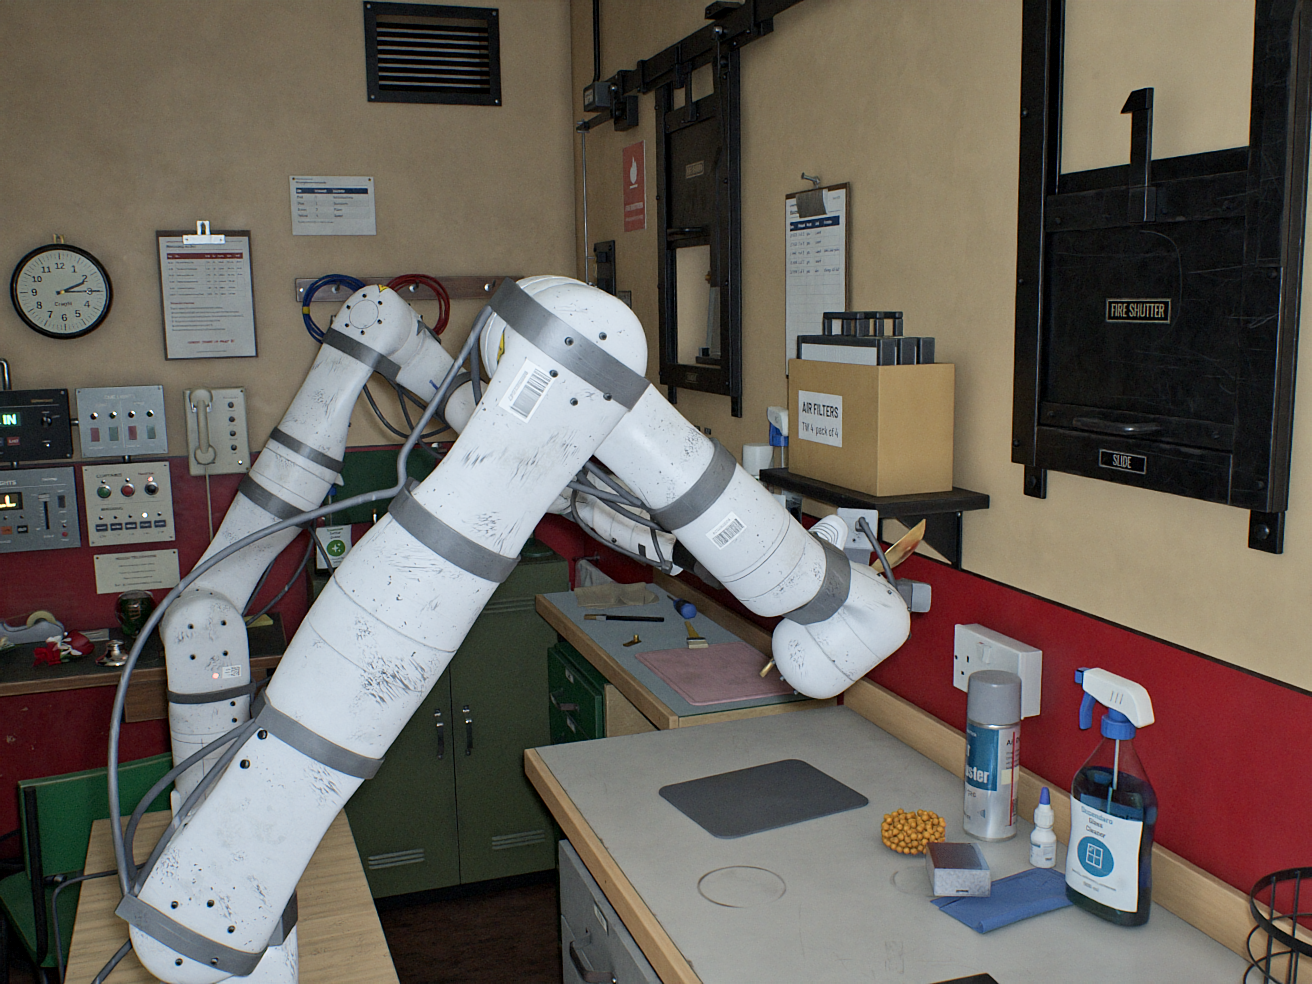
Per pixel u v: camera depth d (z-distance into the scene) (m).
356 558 0.749
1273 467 1.124
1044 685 1.513
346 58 3.086
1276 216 1.047
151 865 0.734
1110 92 1.325
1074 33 1.372
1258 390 1.130
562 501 1.367
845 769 1.724
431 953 2.958
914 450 1.603
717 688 2.083
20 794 1.990
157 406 2.994
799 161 2.046
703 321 2.668
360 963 1.239
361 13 3.081
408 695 0.756
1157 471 1.264
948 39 1.608
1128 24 1.290
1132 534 1.344
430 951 2.967
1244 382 1.145
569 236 3.349
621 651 2.325
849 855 1.456
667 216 2.621
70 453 2.942
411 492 0.745
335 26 3.065
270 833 0.743
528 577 3.122
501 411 0.723
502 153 3.254
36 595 3.027
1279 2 1.031
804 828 1.533
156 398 2.990
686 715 1.962
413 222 3.203
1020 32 1.464
